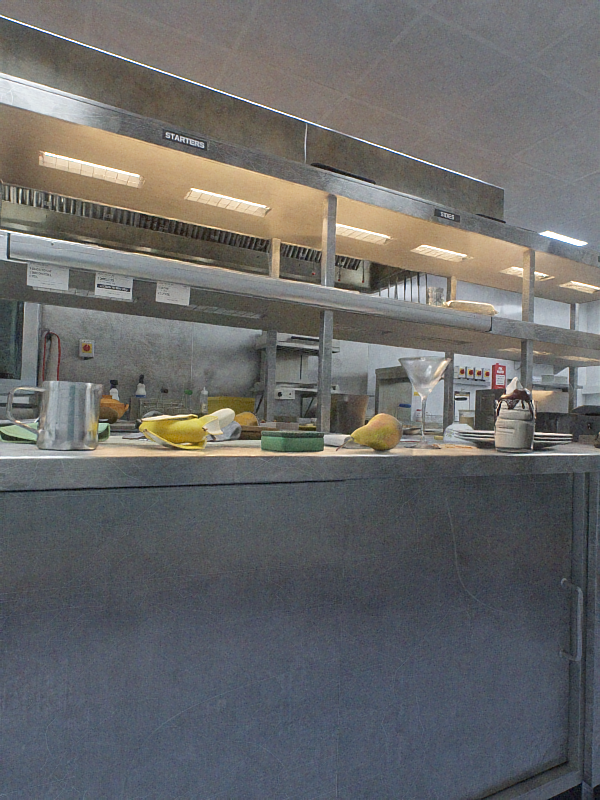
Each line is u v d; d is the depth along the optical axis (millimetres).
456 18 2008
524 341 1791
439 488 958
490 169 3184
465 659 986
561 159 3039
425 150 2989
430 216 1561
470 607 993
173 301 1193
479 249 1807
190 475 662
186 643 710
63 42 2181
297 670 791
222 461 683
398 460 822
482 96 2478
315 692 806
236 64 2313
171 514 701
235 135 2544
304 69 2331
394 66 2291
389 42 2147
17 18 2084
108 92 2265
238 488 747
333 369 4642
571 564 1142
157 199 1477
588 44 2121
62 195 1469
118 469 621
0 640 606
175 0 1966
